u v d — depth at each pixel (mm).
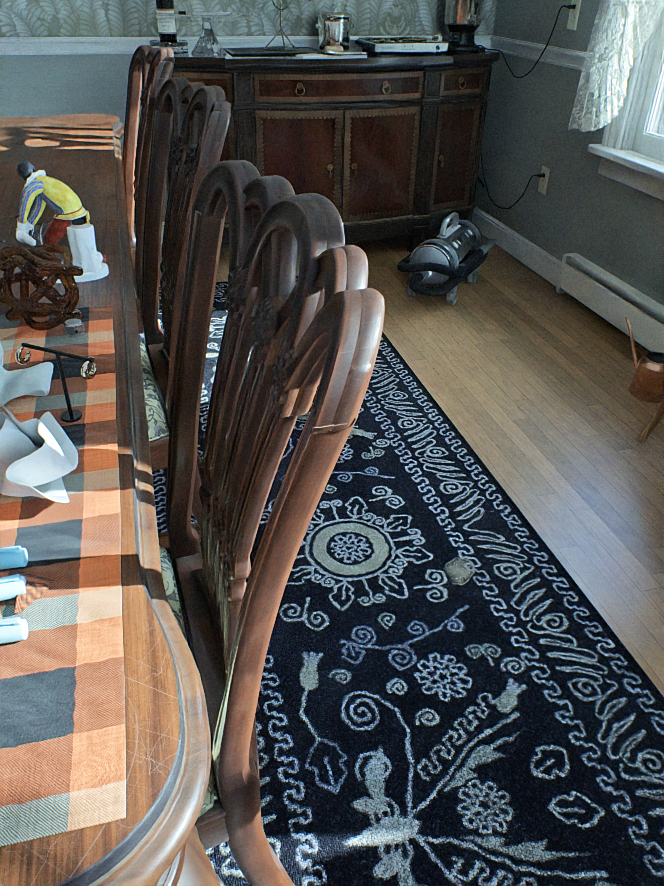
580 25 2795
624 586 1633
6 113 3103
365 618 1534
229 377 799
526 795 1210
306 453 478
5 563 557
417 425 2188
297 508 519
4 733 445
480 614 1549
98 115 2284
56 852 387
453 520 1812
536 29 3088
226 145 3049
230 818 775
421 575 1646
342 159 3132
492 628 1516
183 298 908
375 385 2395
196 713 484
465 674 1416
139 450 743
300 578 1632
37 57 3020
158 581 589
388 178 3251
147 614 530
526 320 2873
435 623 1525
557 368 2528
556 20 2830
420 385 2402
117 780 421
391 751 1274
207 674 893
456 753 1273
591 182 2859
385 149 3170
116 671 486
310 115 3000
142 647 504
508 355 2608
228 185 808
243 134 3009
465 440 2121
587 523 1818
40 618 524
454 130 3300
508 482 1959
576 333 2776
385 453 2059
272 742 1285
